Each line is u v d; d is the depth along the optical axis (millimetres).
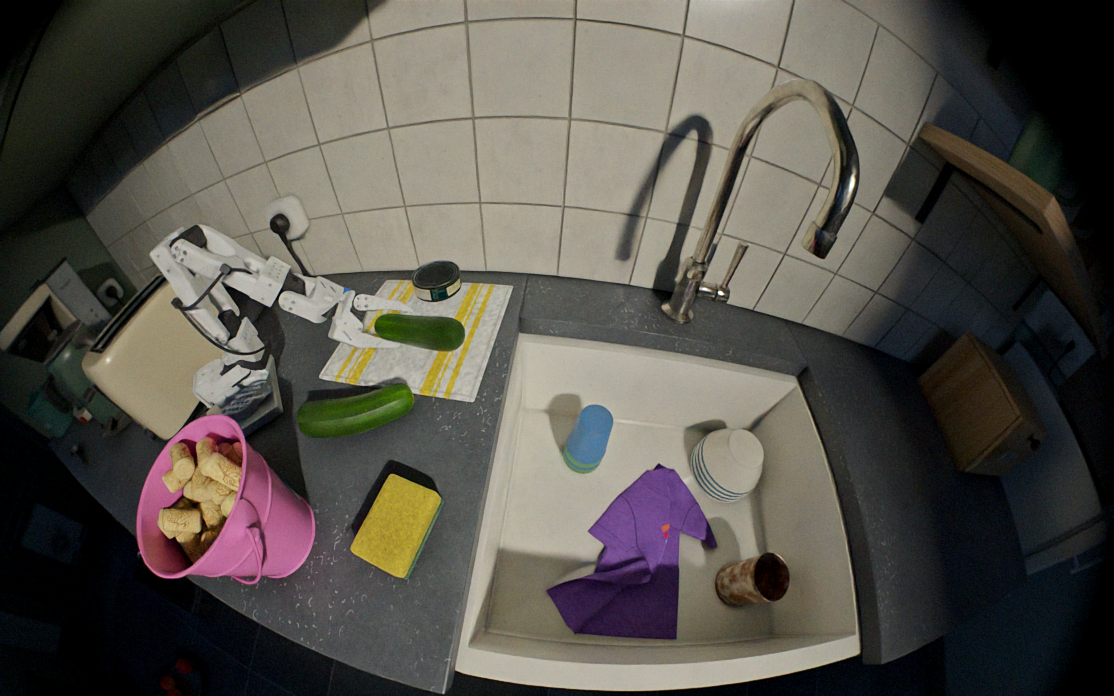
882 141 172
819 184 275
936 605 176
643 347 482
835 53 119
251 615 242
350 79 268
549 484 563
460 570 282
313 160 372
